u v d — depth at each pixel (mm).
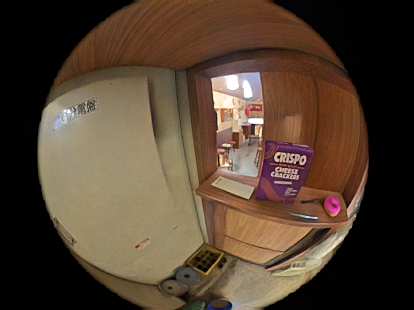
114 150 191
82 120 107
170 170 481
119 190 206
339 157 243
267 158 266
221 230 691
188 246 708
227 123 3910
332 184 284
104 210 161
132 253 203
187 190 601
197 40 152
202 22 84
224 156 2076
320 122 552
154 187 301
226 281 510
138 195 255
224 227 659
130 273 203
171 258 533
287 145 235
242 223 535
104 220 154
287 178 244
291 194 248
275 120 966
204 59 266
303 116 726
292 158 222
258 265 616
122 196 212
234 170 2940
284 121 901
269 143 265
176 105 447
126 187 224
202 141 434
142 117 239
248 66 253
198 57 249
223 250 893
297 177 224
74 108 78
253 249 553
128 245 200
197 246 853
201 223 764
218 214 625
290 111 813
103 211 158
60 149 59
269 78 807
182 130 495
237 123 4105
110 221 170
